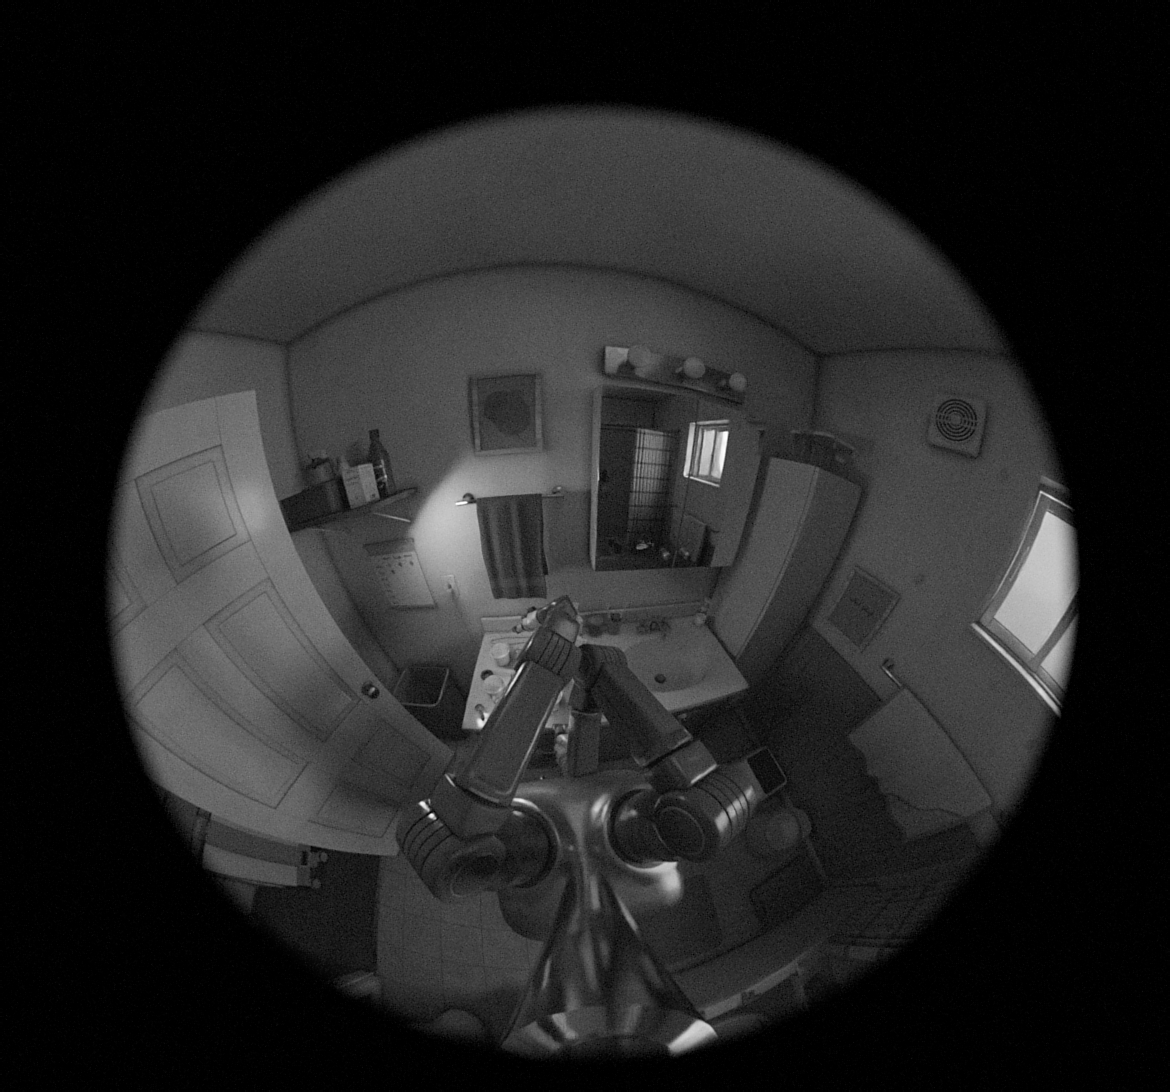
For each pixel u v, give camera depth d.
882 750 0.385
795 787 0.805
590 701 0.440
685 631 1.176
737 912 0.360
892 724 0.379
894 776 0.286
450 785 0.193
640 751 0.294
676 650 1.170
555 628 0.424
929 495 0.302
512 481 0.788
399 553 0.839
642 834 0.218
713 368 0.603
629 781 0.369
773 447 0.817
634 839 0.223
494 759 0.228
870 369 0.342
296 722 0.341
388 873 0.422
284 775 0.232
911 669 0.387
